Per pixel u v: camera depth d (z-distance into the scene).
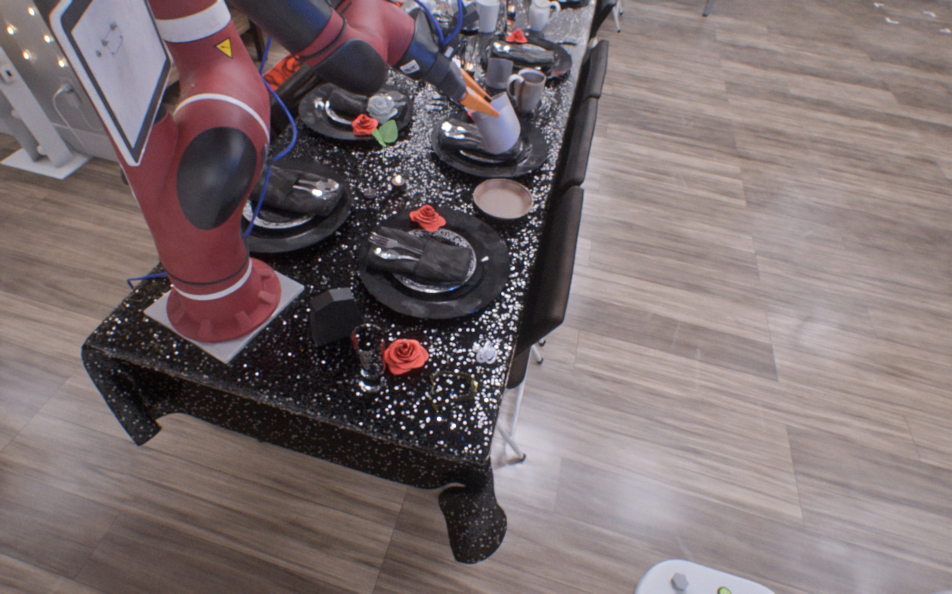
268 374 0.844
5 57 1.922
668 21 3.964
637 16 3.983
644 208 2.391
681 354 1.844
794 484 1.552
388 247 1.008
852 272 2.207
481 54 1.648
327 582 1.286
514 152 1.251
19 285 1.821
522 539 1.388
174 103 2.672
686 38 3.769
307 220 1.069
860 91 3.402
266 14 0.566
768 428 1.672
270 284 0.946
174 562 1.289
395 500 1.431
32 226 2.015
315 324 0.840
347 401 0.824
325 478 1.456
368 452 0.889
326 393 0.830
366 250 1.026
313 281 0.986
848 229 2.404
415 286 0.972
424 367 0.876
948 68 3.775
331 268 1.012
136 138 0.556
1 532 1.304
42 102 2.164
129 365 0.897
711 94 3.208
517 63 1.619
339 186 1.119
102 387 0.906
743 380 1.790
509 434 1.588
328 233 1.048
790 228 2.376
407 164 1.259
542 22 1.819
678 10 4.138
